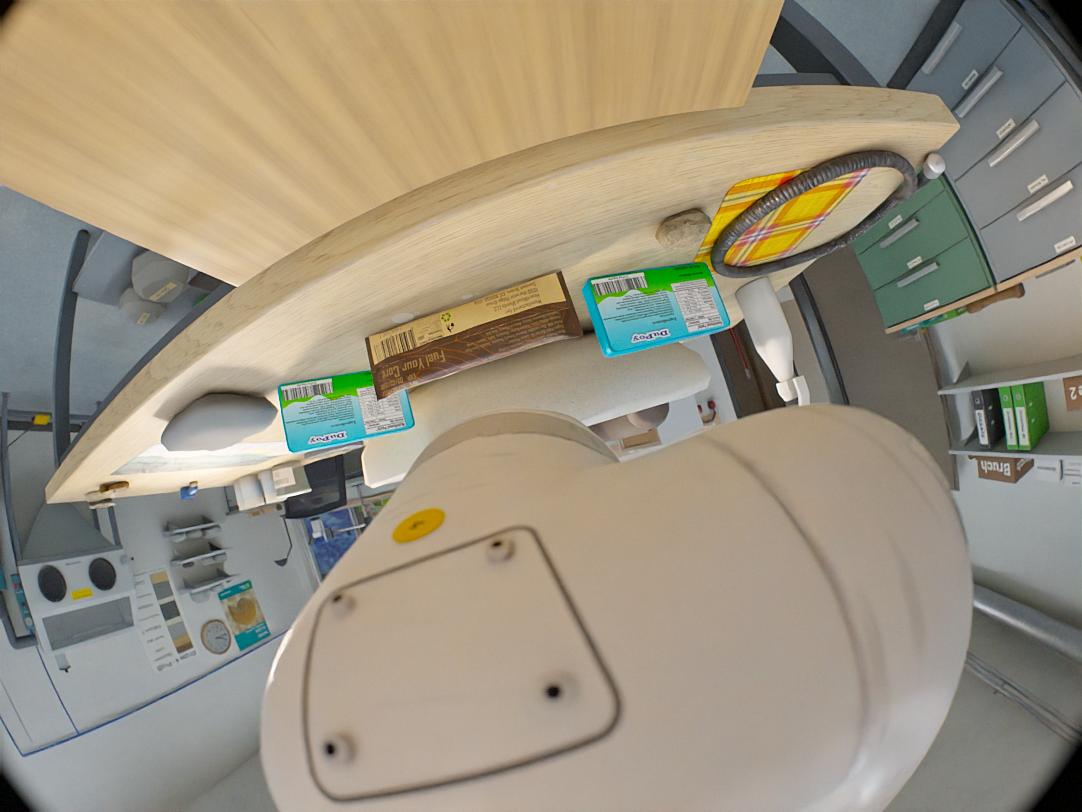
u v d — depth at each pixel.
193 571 2.142
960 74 0.374
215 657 1.944
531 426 0.095
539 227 0.238
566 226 0.245
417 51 0.089
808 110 0.160
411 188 0.160
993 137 0.396
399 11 0.071
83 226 0.521
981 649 0.764
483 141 0.144
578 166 0.186
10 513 0.589
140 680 1.196
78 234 0.510
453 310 0.315
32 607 0.526
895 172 0.217
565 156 0.187
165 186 0.089
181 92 0.060
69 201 0.059
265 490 0.960
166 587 1.823
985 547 1.106
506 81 0.113
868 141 0.173
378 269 0.227
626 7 0.085
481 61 0.101
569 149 0.187
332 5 0.061
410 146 0.134
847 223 0.337
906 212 1.029
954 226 0.783
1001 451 0.892
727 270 0.386
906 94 0.141
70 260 0.498
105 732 0.654
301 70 0.079
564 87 0.122
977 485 1.227
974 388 1.051
